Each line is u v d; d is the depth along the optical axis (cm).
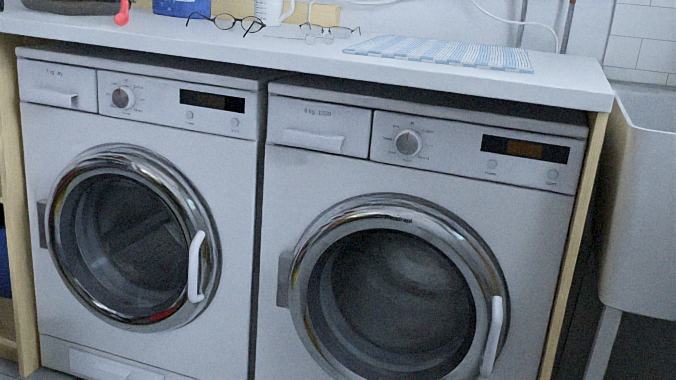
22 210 154.5
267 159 129.0
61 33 128.1
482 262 116.3
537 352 121.9
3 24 132.2
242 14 181.4
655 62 153.9
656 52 153.2
